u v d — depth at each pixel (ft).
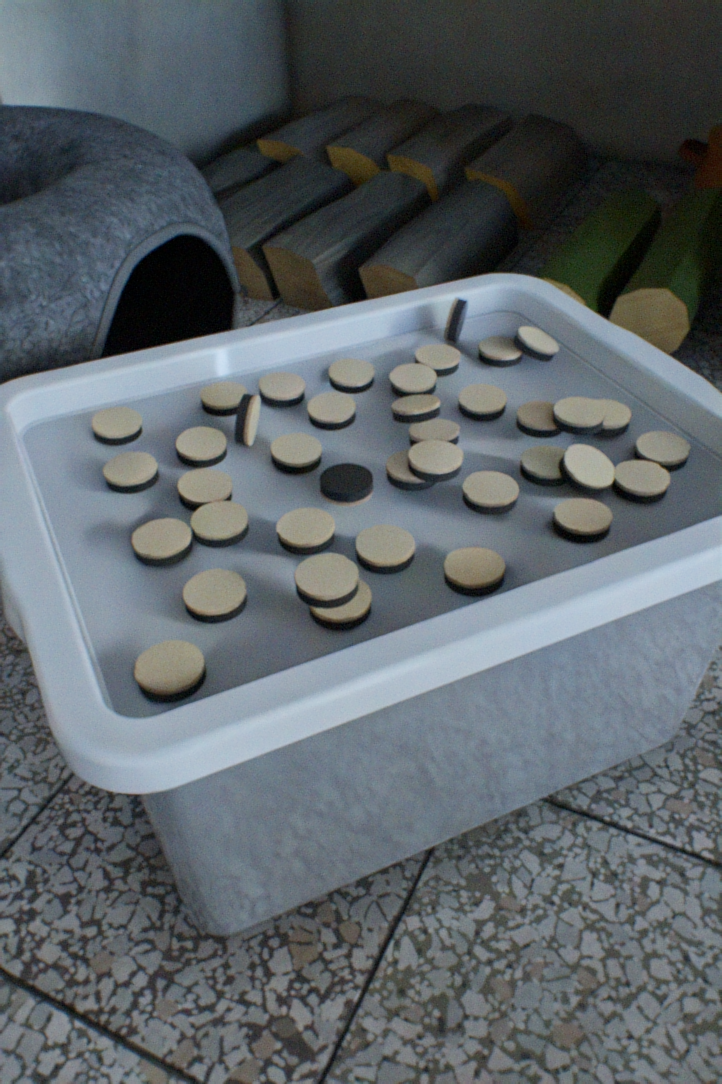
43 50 4.194
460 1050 1.629
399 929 1.805
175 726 1.247
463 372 2.172
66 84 4.371
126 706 1.375
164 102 5.037
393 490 1.827
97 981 1.735
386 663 1.330
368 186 4.455
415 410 1.931
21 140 3.213
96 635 1.493
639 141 5.381
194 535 1.669
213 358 2.109
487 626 1.385
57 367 2.461
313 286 3.882
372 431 1.993
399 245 3.812
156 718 1.258
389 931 1.805
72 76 4.391
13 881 1.898
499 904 1.841
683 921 1.806
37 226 2.465
